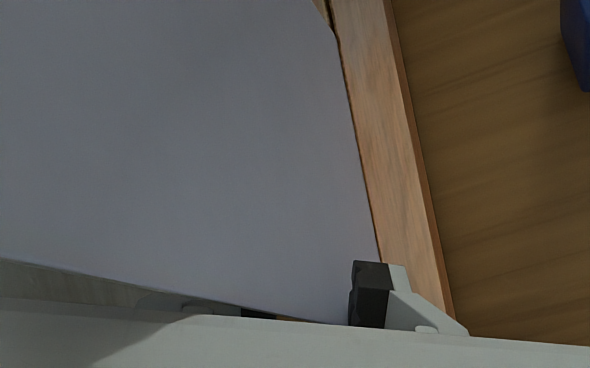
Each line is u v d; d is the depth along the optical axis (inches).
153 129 3.51
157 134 3.54
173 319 3.53
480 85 8.24
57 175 2.75
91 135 3.01
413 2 8.36
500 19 8.16
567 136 8.06
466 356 4.13
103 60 3.19
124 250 3.09
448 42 8.30
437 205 8.39
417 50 8.37
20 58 2.66
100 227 2.96
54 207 2.70
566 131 8.06
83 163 2.92
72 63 2.97
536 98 8.12
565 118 8.06
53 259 2.65
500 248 8.26
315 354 3.64
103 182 3.03
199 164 3.92
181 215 3.63
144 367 3.11
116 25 3.35
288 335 3.71
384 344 3.95
